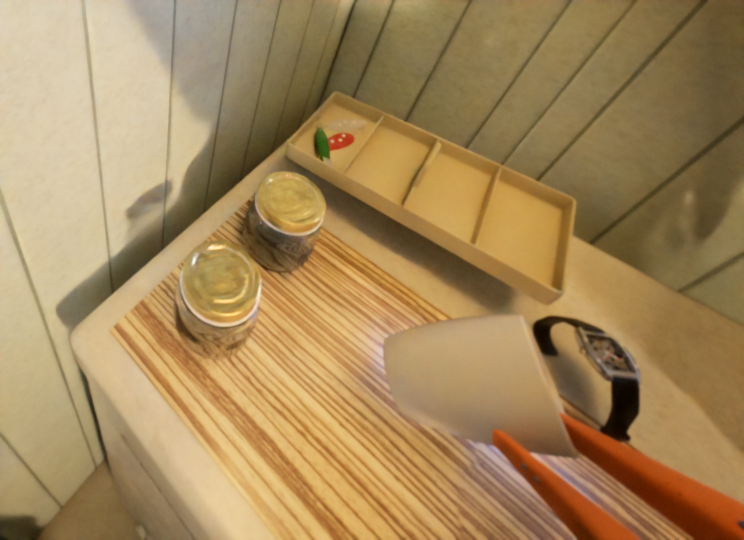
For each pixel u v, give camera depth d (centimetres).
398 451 35.9
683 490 23.1
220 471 34.7
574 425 27.3
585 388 40.2
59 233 40.9
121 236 50.6
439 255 50.7
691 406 39.3
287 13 54.1
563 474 35.1
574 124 56.0
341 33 73.9
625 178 54.6
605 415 38.5
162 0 35.3
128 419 37.7
